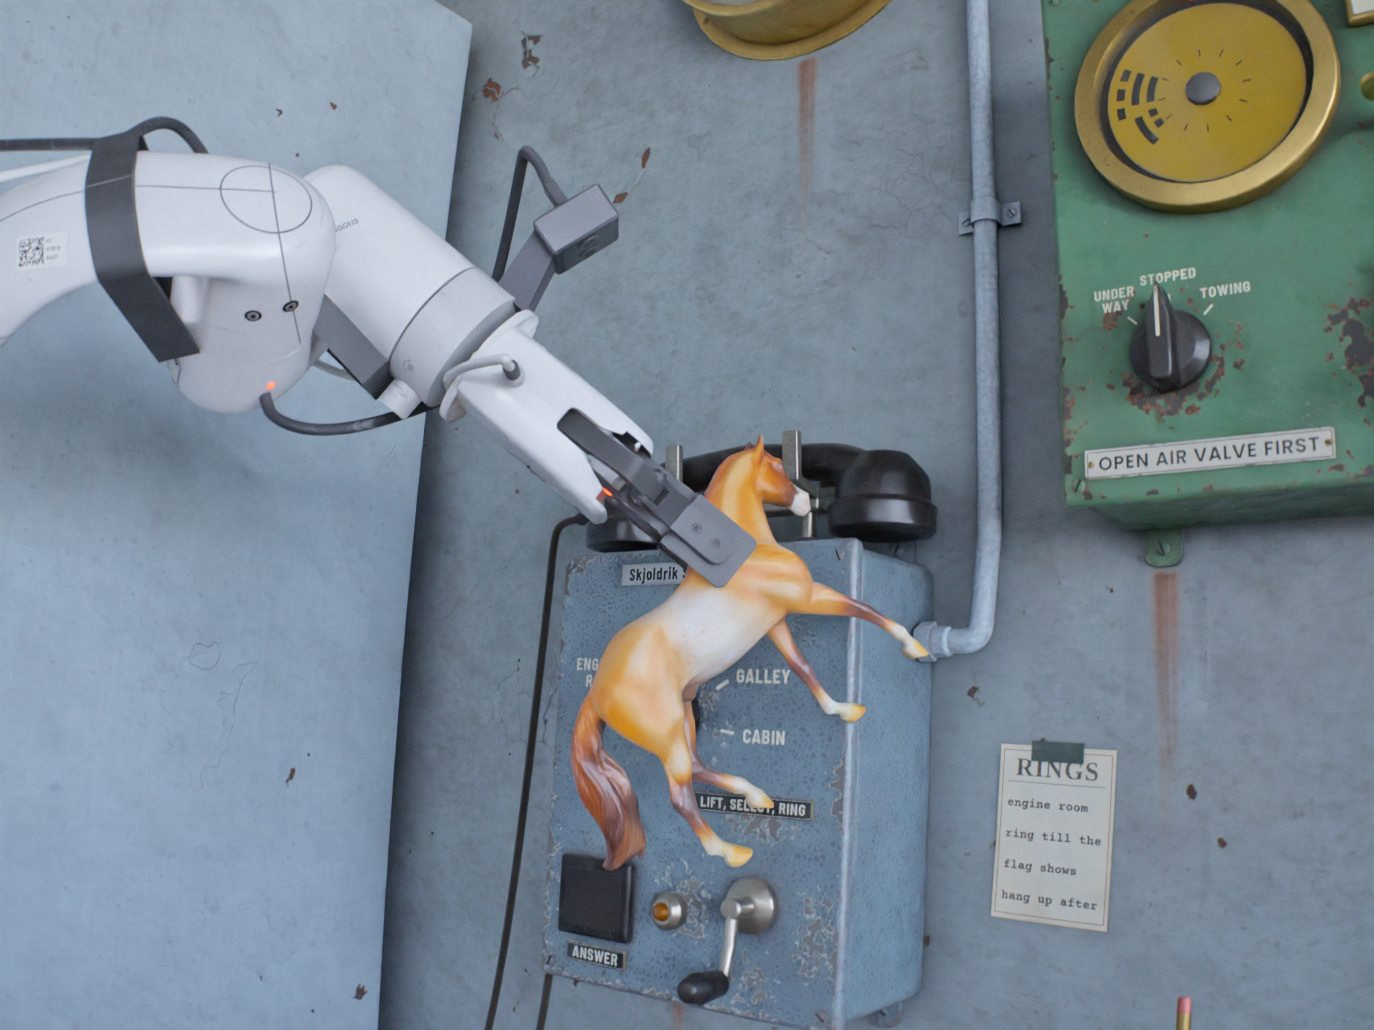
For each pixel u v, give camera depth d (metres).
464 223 1.152
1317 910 0.591
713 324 0.934
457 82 1.149
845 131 0.894
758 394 0.893
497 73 1.174
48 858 0.754
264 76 0.960
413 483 1.064
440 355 0.592
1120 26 0.636
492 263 1.113
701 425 0.920
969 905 0.713
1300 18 0.573
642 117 1.031
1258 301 0.575
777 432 0.876
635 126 1.034
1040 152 0.789
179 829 0.840
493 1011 0.813
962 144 0.828
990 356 0.761
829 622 0.680
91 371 0.818
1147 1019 0.632
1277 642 0.636
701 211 0.966
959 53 0.845
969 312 0.799
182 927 0.831
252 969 0.875
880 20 0.895
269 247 0.508
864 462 0.725
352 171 0.617
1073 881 0.676
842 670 0.668
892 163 0.862
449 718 1.024
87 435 0.812
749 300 0.917
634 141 1.031
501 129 1.149
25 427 0.773
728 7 0.913
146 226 0.482
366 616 1.007
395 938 1.013
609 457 0.563
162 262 0.484
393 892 1.025
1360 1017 0.564
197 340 0.549
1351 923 0.579
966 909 0.713
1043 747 0.705
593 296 1.021
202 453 0.890
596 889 0.732
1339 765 0.601
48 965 0.743
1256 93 0.590
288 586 0.945
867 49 0.897
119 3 0.849
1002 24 0.827
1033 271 0.776
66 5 0.813
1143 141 0.626
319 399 0.986
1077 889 0.674
